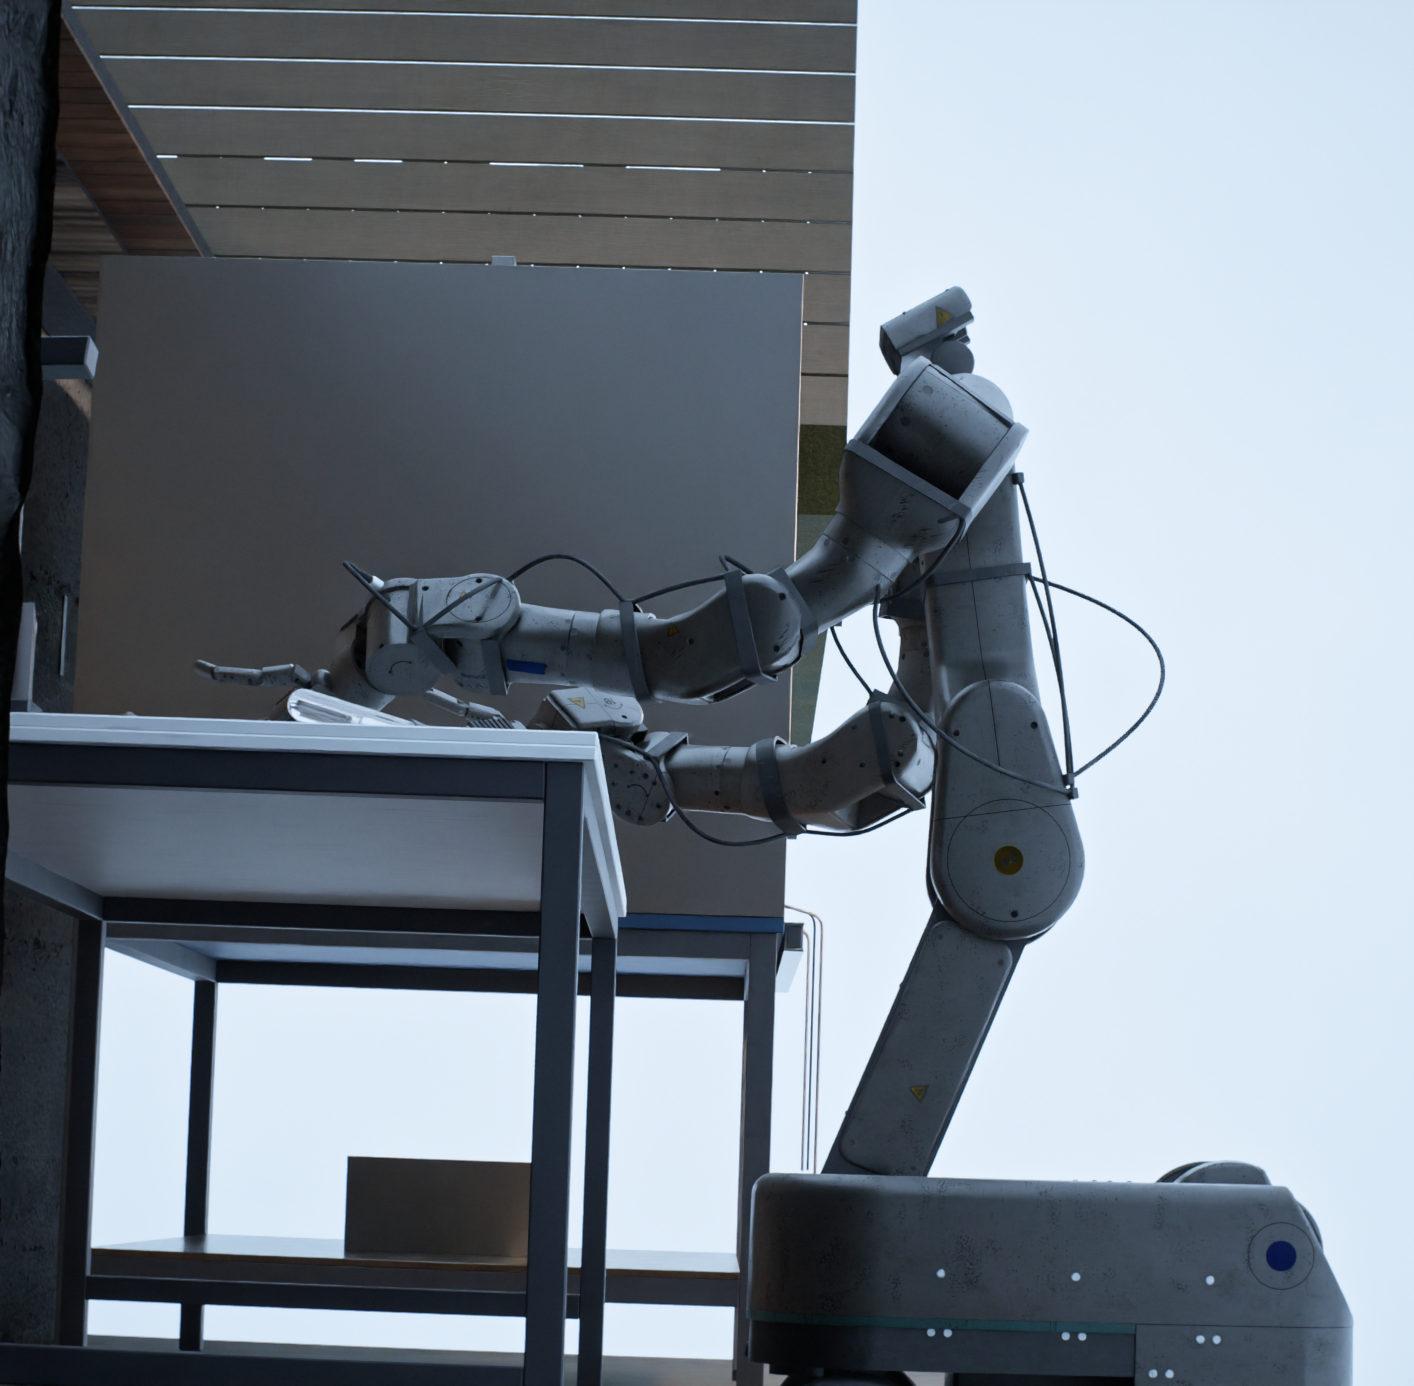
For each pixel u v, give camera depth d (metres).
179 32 7.384
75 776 2.817
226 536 5.242
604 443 5.262
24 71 2.061
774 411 5.270
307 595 5.230
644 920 5.171
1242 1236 3.337
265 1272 5.109
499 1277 5.109
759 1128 5.140
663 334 5.285
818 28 7.376
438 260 7.313
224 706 5.207
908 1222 3.347
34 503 6.244
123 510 5.247
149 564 5.236
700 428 5.266
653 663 3.445
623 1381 6.177
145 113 7.360
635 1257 5.792
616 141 7.345
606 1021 4.456
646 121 7.350
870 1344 3.335
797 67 7.365
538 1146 2.783
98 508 5.247
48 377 2.891
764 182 7.331
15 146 2.039
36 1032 6.427
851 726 3.853
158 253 6.496
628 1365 6.698
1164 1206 3.343
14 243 2.046
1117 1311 3.329
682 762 3.934
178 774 2.818
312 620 5.225
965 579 3.631
